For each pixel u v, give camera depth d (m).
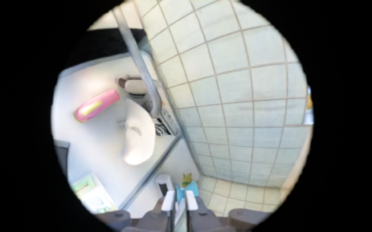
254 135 0.354
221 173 0.601
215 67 0.301
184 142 0.556
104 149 0.242
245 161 0.449
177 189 0.410
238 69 0.272
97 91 0.231
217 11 0.201
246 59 0.243
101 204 0.147
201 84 0.357
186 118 0.489
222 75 0.304
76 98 0.188
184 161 0.550
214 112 0.394
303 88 0.187
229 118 0.374
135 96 0.286
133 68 0.320
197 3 0.207
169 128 0.353
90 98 0.217
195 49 0.297
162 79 0.430
